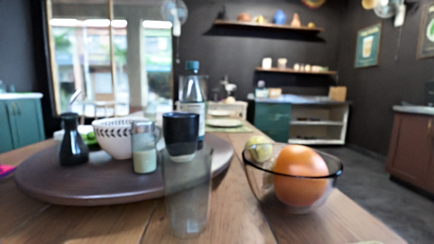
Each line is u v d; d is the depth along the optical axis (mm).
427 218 1346
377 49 2630
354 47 3076
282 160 282
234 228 256
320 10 3275
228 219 274
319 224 265
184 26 3115
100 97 3016
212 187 368
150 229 248
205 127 976
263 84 3375
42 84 3049
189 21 3109
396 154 1869
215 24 3030
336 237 239
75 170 329
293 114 3538
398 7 2232
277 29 3165
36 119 2497
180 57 3195
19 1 2650
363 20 2872
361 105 2942
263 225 263
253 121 3028
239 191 355
